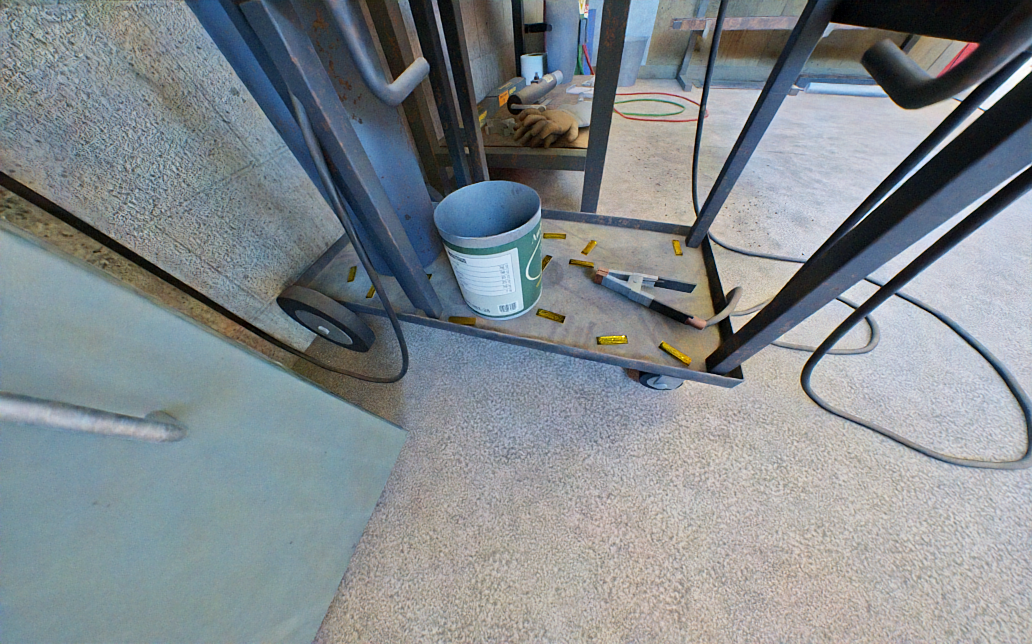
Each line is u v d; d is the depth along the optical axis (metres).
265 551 0.198
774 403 0.432
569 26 0.954
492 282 0.360
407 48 0.540
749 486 0.365
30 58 0.224
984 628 0.252
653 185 0.908
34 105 0.231
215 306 0.358
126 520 0.122
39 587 0.098
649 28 1.748
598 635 0.290
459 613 0.312
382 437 0.334
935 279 0.560
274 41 0.159
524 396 0.487
